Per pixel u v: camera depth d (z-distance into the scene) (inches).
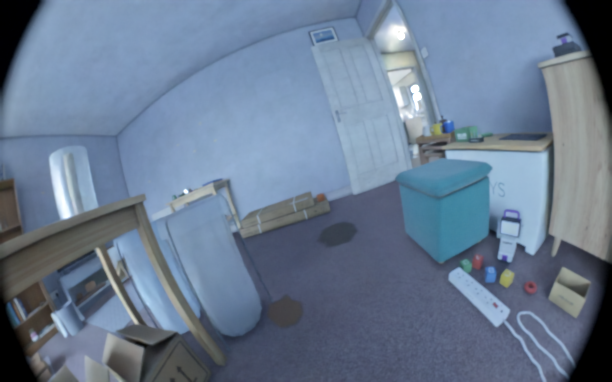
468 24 23.84
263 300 36.72
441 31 34.16
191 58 72.08
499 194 22.06
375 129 86.72
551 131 12.94
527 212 15.50
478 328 12.91
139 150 94.20
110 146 85.85
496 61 21.60
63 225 6.47
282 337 25.58
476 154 26.50
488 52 22.64
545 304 7.13
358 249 44.70
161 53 56.31
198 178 97.25
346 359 18.70
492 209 24.48
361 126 86.41
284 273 45.39
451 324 16.05
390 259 35.81
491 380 6.50
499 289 15.08
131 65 49.96
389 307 24.39
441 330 16.19
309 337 24.30
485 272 18.52
